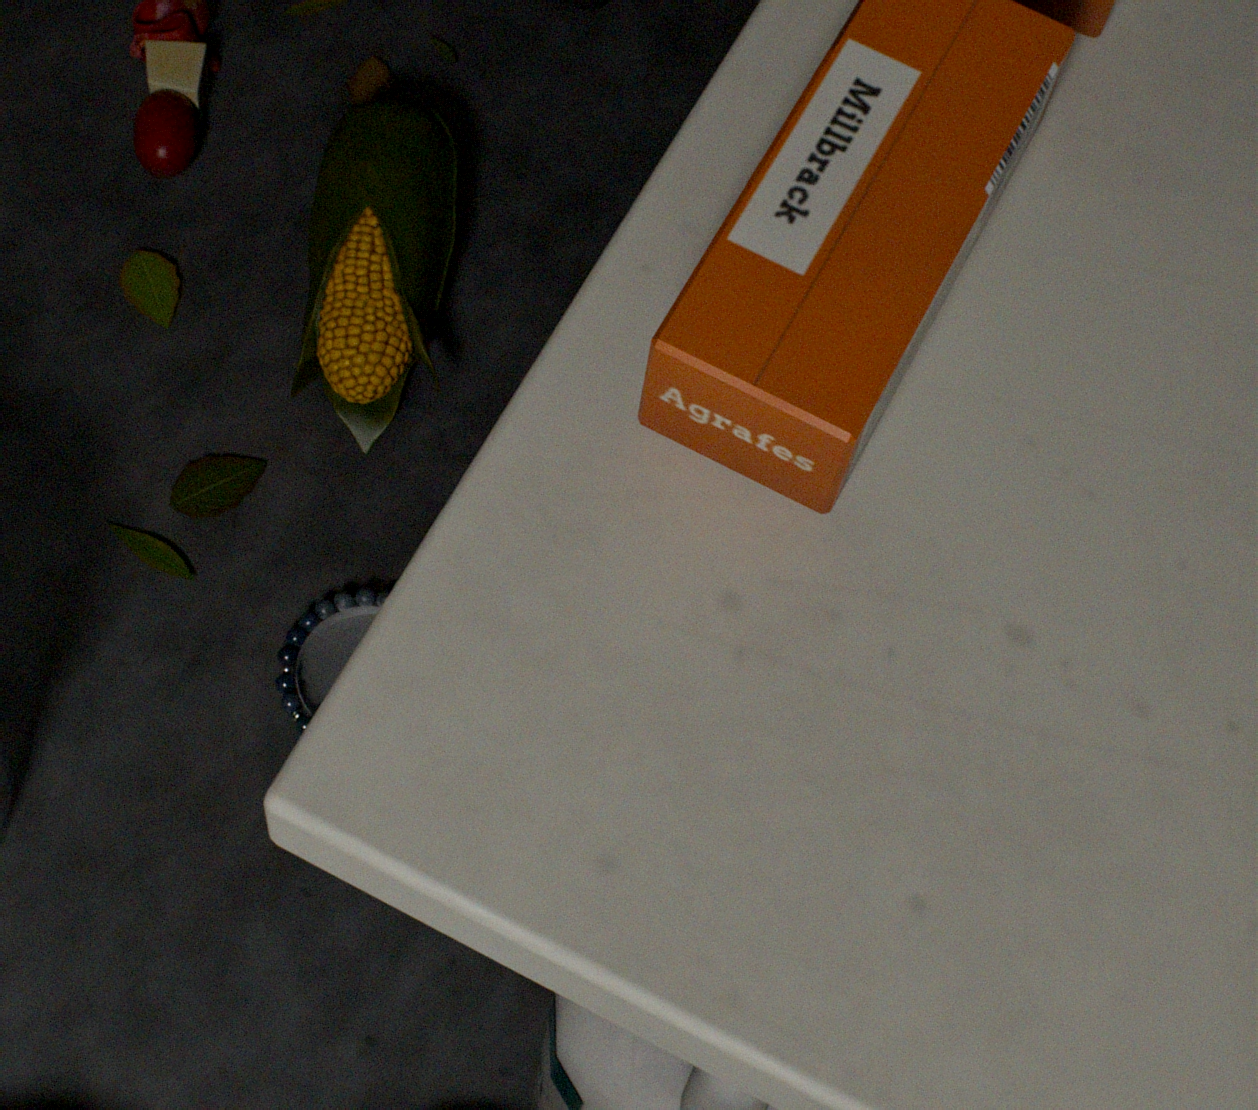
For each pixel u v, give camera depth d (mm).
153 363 945
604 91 1027
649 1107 634
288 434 936
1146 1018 382
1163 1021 382
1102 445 431
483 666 400
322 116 1008
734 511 418
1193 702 408
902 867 390
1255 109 470
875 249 410
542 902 382
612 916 382
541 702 398
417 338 905
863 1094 372
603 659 402
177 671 886
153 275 959
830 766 397
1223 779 402
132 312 955
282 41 1024
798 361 398
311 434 937
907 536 418
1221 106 469
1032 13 437
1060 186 456
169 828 858
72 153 988
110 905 843
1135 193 457
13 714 872
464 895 381
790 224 411
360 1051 827
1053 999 382
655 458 421
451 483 932
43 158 986
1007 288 444
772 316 402
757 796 393
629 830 389
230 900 847
